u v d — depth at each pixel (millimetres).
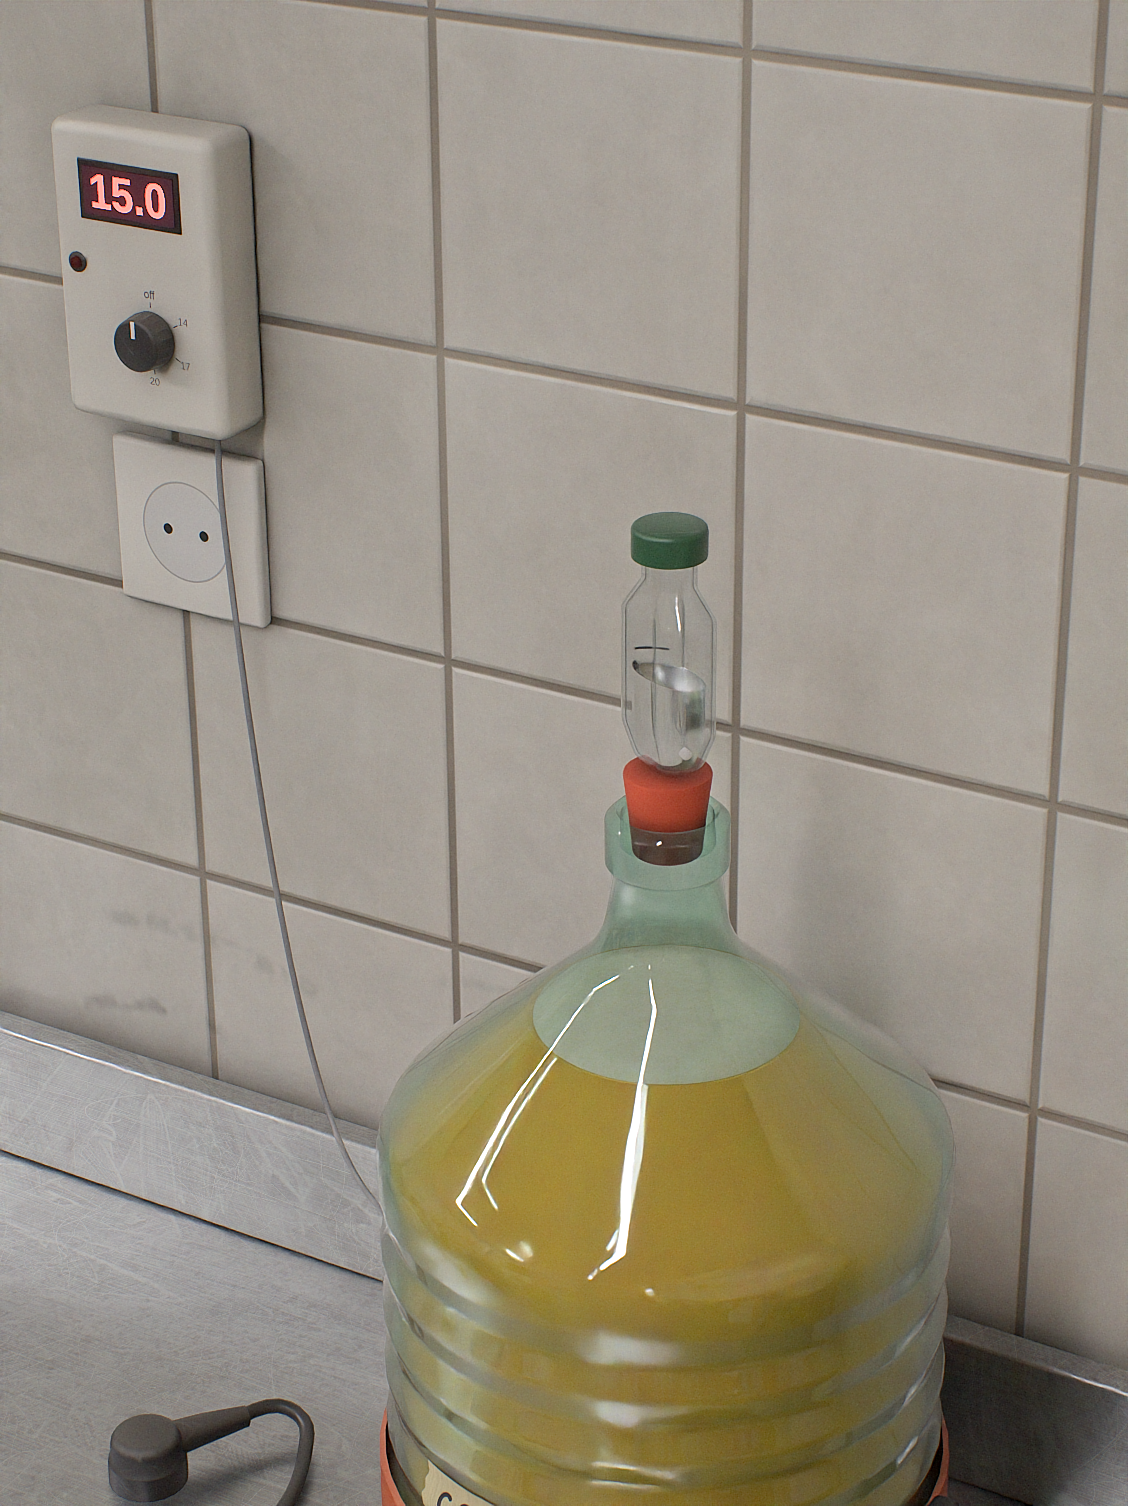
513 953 1555
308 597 1536
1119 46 1227
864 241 1314
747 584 1406
